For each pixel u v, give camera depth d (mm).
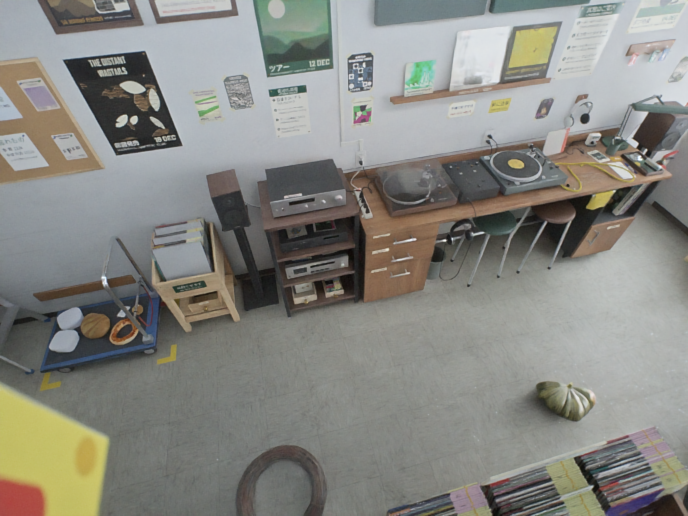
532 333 2682
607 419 2281
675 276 2993
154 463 2170
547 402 2237
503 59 2186
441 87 2223
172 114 1954
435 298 2900
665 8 2192
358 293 2946
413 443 2216
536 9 2014
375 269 2514
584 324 2722
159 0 1581
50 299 2691
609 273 3027
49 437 215
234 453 2198
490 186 2313
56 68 1676
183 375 2525
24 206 2130
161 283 2301
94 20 1576
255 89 1965
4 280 2484
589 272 3038
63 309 2825
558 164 2604
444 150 2589
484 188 2301
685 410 2305
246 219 2224
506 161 2441
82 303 2827
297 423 2304
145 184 2217
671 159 3297
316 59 1926
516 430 2251
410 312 2820
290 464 2154
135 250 2572
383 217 2280
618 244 3235
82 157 1992
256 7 1692
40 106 1762
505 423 2279
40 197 2113
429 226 2318
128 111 1888
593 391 2397
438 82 2194
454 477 2094
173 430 2290
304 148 2303
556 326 2716
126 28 1631
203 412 2359
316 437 2249
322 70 1977
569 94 2494
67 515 216
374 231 2202
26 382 2511
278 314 2832
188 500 2045
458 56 2081
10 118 1768
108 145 1991
